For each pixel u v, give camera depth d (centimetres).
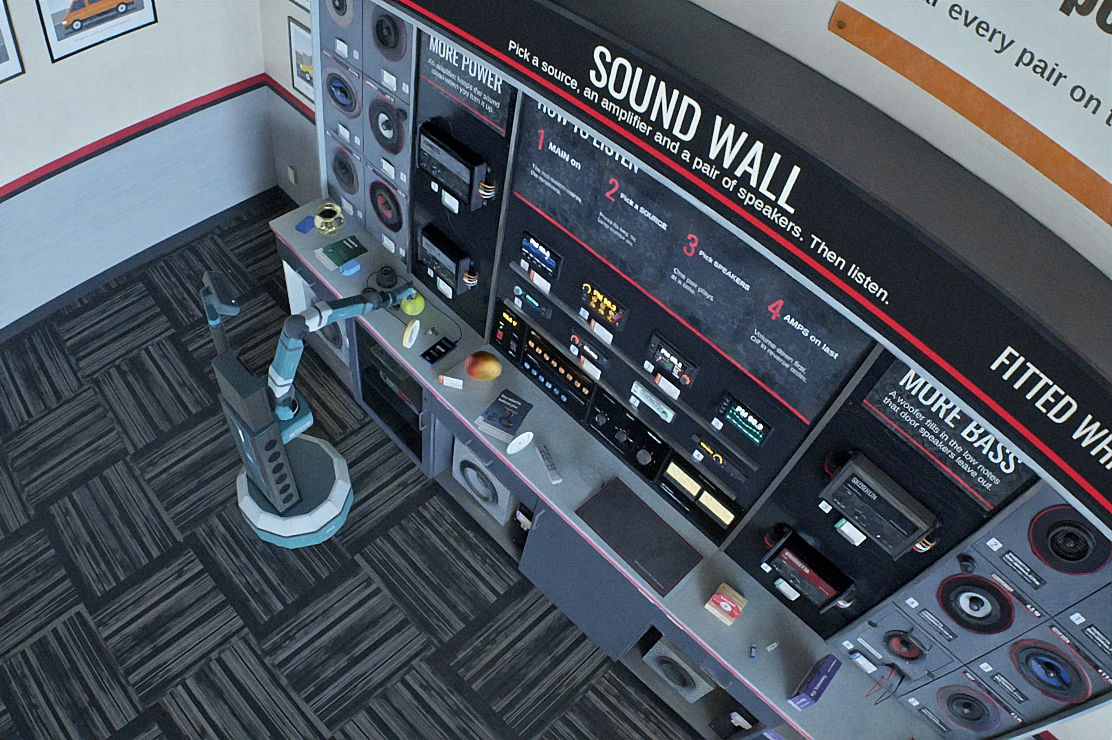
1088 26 119.3
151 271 415.0
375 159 297.1
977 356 139.8
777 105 156.4
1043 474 140.1
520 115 219.6
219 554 316.9
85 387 355.8
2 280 338.9
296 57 359.1
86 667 268.4
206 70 365.6
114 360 370.4
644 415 256.0
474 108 234.0
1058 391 128.8
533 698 304.0
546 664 314.9
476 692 301.4
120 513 317.4
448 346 302.2
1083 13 118.6
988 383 140.7
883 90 164.5
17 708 247.5
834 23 162.9
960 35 142.0
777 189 155.9
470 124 240.0
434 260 293.8
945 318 141.3
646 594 252.8
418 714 290.5
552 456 279.2
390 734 282.7
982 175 157.0
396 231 315.7
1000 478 162.4
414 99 253.9
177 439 349.2
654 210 202.5
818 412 197.3
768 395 208.2
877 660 232.0
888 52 157.3
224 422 361.1
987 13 134.5
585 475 270.8
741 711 268.8
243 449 287.4
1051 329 125.1
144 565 304.7
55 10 270.6
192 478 337.8
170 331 390.0
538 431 285.2
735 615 243.7
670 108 164.7
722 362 215.0
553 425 288.2
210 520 326.4
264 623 301.6
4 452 320.7
